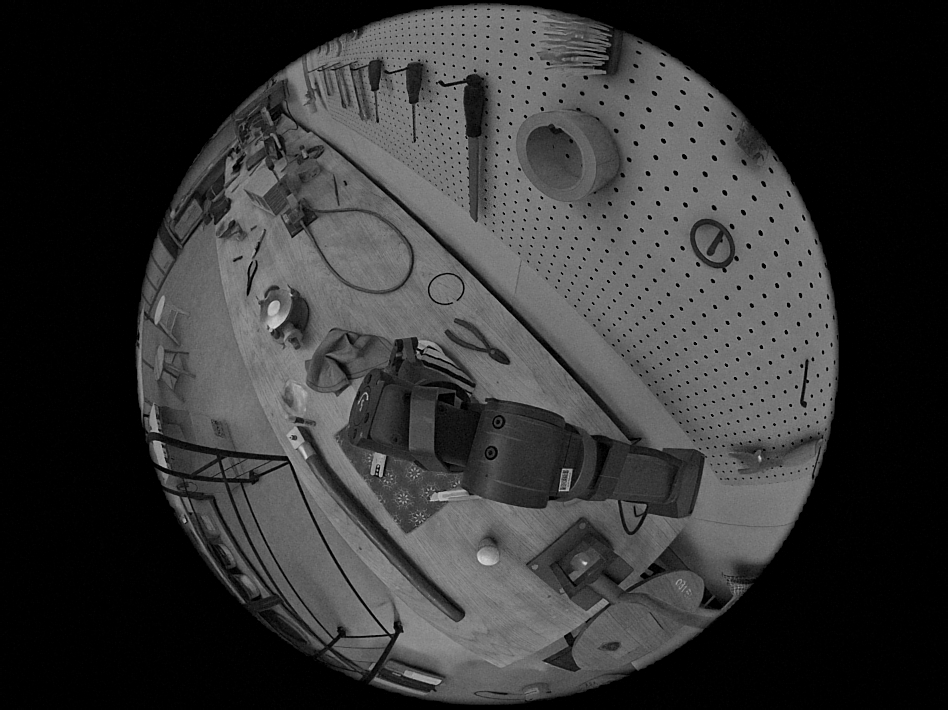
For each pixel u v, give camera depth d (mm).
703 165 191
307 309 825
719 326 309
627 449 207
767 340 242
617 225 356
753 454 329
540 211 464
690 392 438
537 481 163
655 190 267
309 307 839
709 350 349
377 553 638
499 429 172
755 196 157
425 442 174
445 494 684
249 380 1670
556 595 607
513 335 818
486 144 430
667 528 655
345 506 637
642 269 372
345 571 1336
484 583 621
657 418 629
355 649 1088
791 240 141
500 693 930
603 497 202
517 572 632
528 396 770
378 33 265
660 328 416
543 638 554
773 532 332
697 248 256
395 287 847
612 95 206
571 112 242
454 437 199
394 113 542
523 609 594
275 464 1515
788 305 188
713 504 594
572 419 753
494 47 232
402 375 331
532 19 145
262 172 901
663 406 536
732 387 340
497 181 490
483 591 613
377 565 626
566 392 774
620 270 411
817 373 165
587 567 509
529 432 168
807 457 178
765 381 271
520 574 630
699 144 175
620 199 319
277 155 974
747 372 298
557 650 1161
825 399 148
